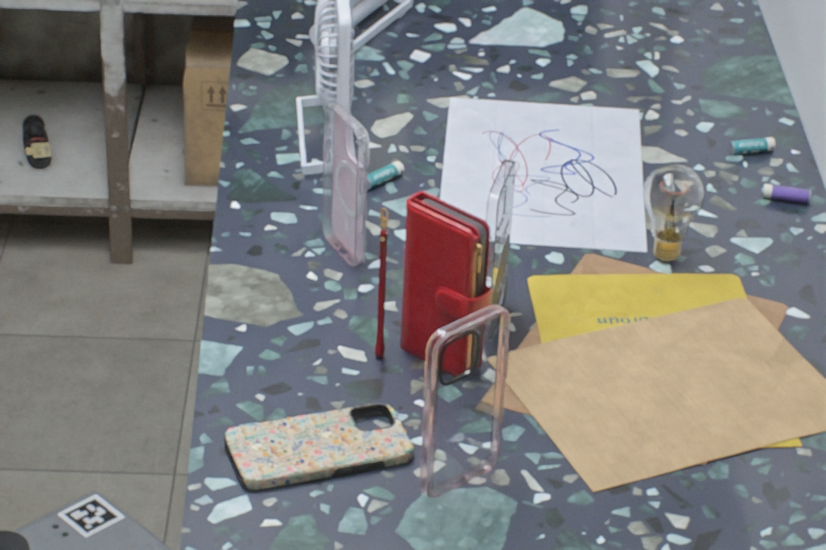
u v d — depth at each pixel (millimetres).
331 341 1987
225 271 2079
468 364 1939
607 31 2555
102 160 3500
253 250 2113
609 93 2423
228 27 3435
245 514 1772
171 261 3476
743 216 2209
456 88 2417
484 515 1784
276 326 2004
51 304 3357
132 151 3529
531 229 2169
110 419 3115
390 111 2365
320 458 1820
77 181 3441
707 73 2475
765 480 1841
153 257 3484
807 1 2368
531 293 2067
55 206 3408
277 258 2103
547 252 2134
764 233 2183
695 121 2377
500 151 2300
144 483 2994
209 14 3228
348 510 1782
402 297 2055
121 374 3209
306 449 1829
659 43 2535
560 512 1792
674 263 2127
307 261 2101
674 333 2017
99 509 2690
